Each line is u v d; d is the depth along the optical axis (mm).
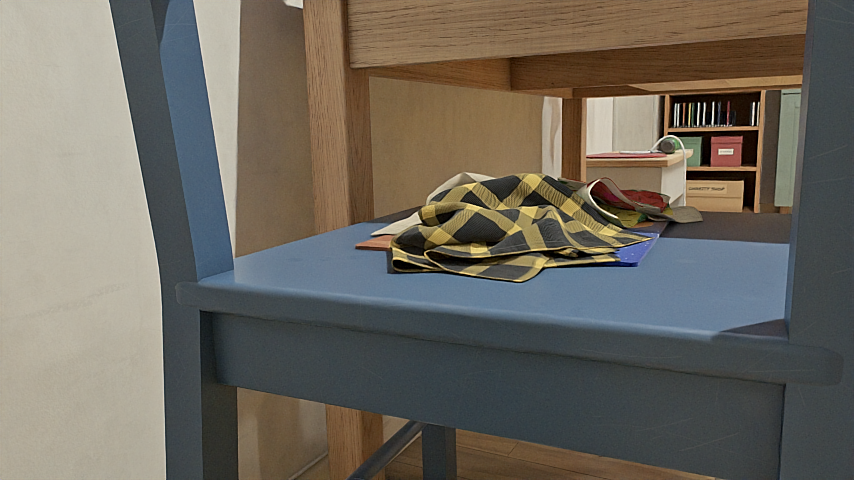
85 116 574
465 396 355
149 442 654
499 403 347
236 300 402
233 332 423
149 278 644
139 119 402
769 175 3626
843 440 268
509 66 1256
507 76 1250
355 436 810
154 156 405
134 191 623
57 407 566
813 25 242
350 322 367
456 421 361
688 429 306
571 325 312
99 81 584
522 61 1250
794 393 274
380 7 710
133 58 391
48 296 553
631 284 375
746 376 282
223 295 406
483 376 349
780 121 3202
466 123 1300
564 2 618
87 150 577
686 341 290
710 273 397
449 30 677
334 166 758
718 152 3428
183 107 399
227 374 431
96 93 582
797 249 263
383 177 1028
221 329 427
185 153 402
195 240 413
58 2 547
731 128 3360
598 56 1182
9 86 515
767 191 3643
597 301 340
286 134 815
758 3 544
